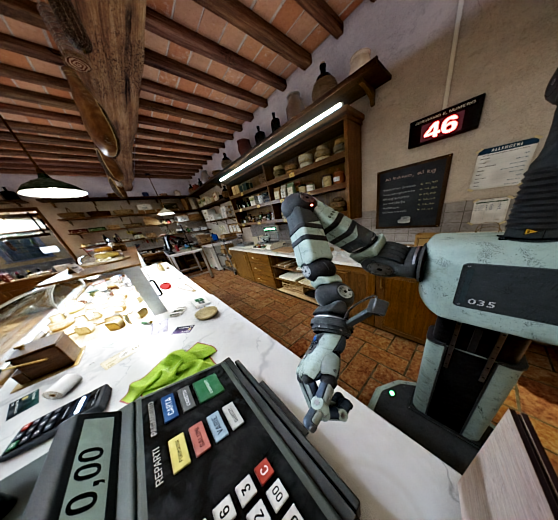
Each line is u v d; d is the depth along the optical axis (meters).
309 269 0.317
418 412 0.764
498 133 0.967
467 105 0.974
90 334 0.939
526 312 0.278
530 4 0.769
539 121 0.869
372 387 1.080
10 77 1.233
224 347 0.602
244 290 2.862
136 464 0.223
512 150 0.953
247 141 2.235
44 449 0.370
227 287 3.099
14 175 2.891
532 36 0.794
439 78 1.028
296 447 0.257
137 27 0.846
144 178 3.984
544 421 0.823
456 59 0.960
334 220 0.392
